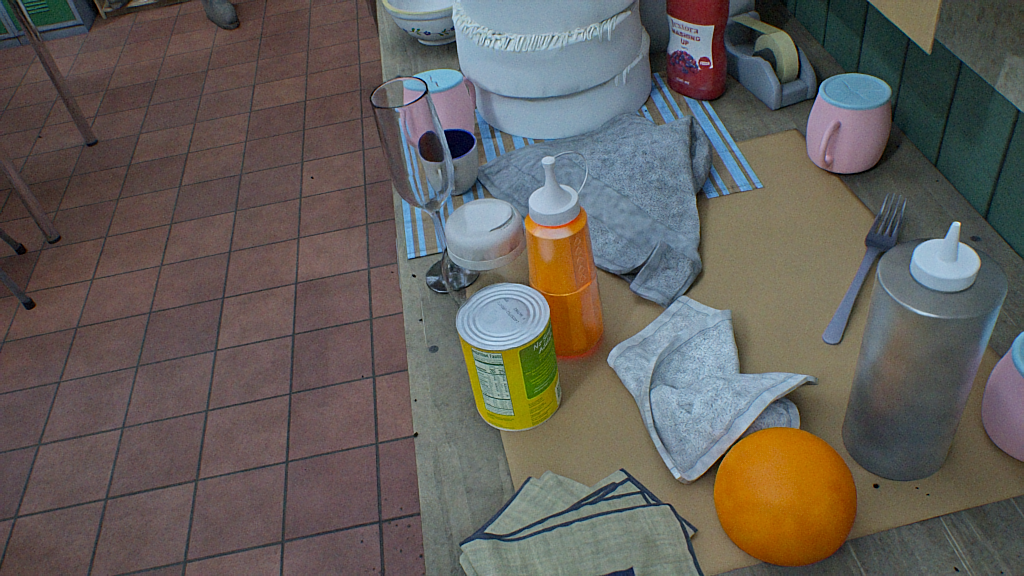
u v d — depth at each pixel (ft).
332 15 11.612
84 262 8.231
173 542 5.743
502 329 2.207
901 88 3.114
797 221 2.854
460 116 3.284
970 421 2.200
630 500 2.134
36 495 6.205
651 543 2.024
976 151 2.735
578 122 3.358
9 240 8.313
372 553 5.470
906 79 3.067
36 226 8.812
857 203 2.879
